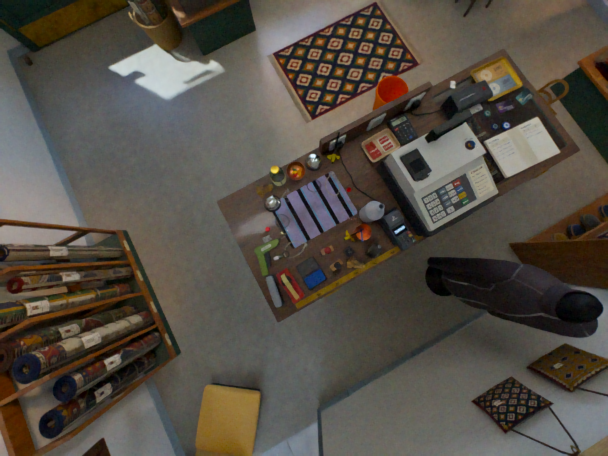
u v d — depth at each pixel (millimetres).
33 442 1123
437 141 954
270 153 2102
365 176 1132
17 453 1043
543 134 1131
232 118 2153
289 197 1122
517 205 2003
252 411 1698
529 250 1806
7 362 1080
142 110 2179
